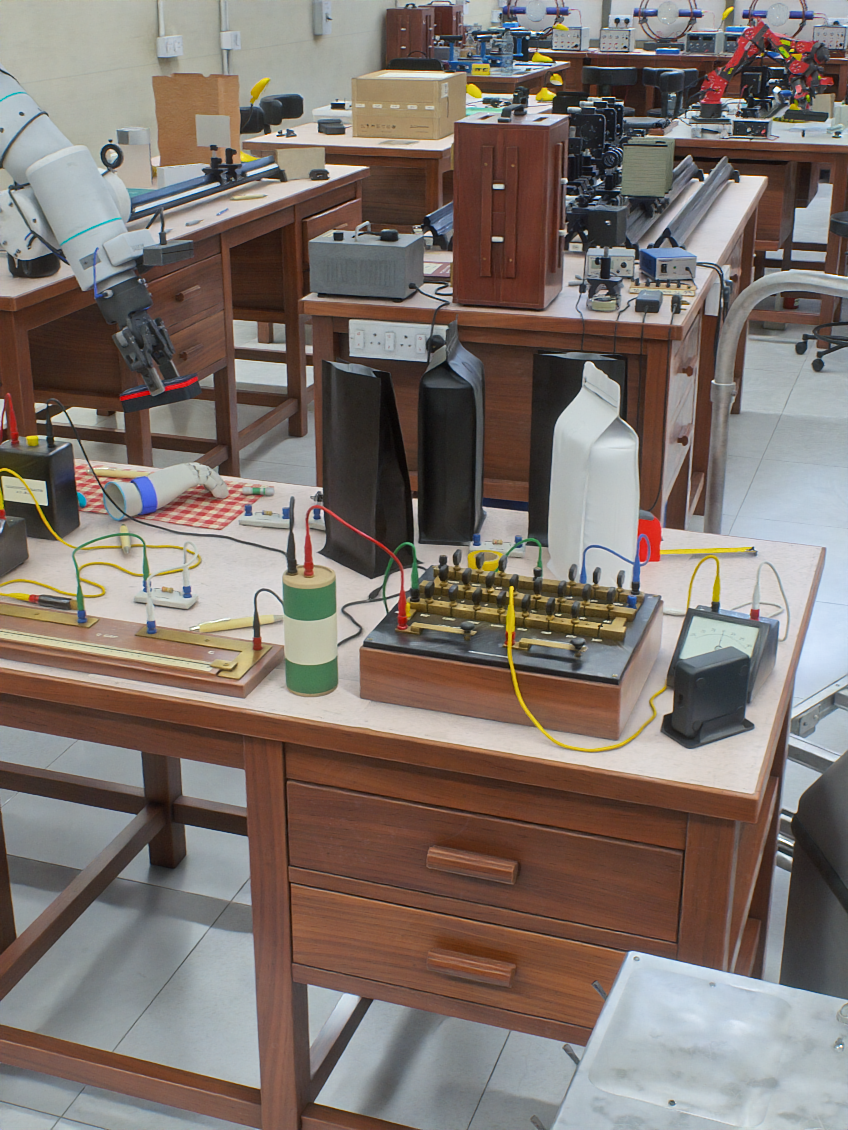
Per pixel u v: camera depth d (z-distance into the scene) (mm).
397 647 1869
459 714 1870
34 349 4463
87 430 5158
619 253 3876
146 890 2908
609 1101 1207
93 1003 2600
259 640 1985
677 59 11259
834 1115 1193
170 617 2139
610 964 1871
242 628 2105
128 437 4418
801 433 5593
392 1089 2407
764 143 6490
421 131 6519
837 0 11337
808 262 7826
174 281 4477
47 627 2060
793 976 2025
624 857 1809
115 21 6723
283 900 2002
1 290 3741
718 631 1932
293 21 8467
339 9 9053
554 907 1868
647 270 3881
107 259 2200
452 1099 2386
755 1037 1276
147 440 4438
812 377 6305
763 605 2180
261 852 1985
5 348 3760
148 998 2612
